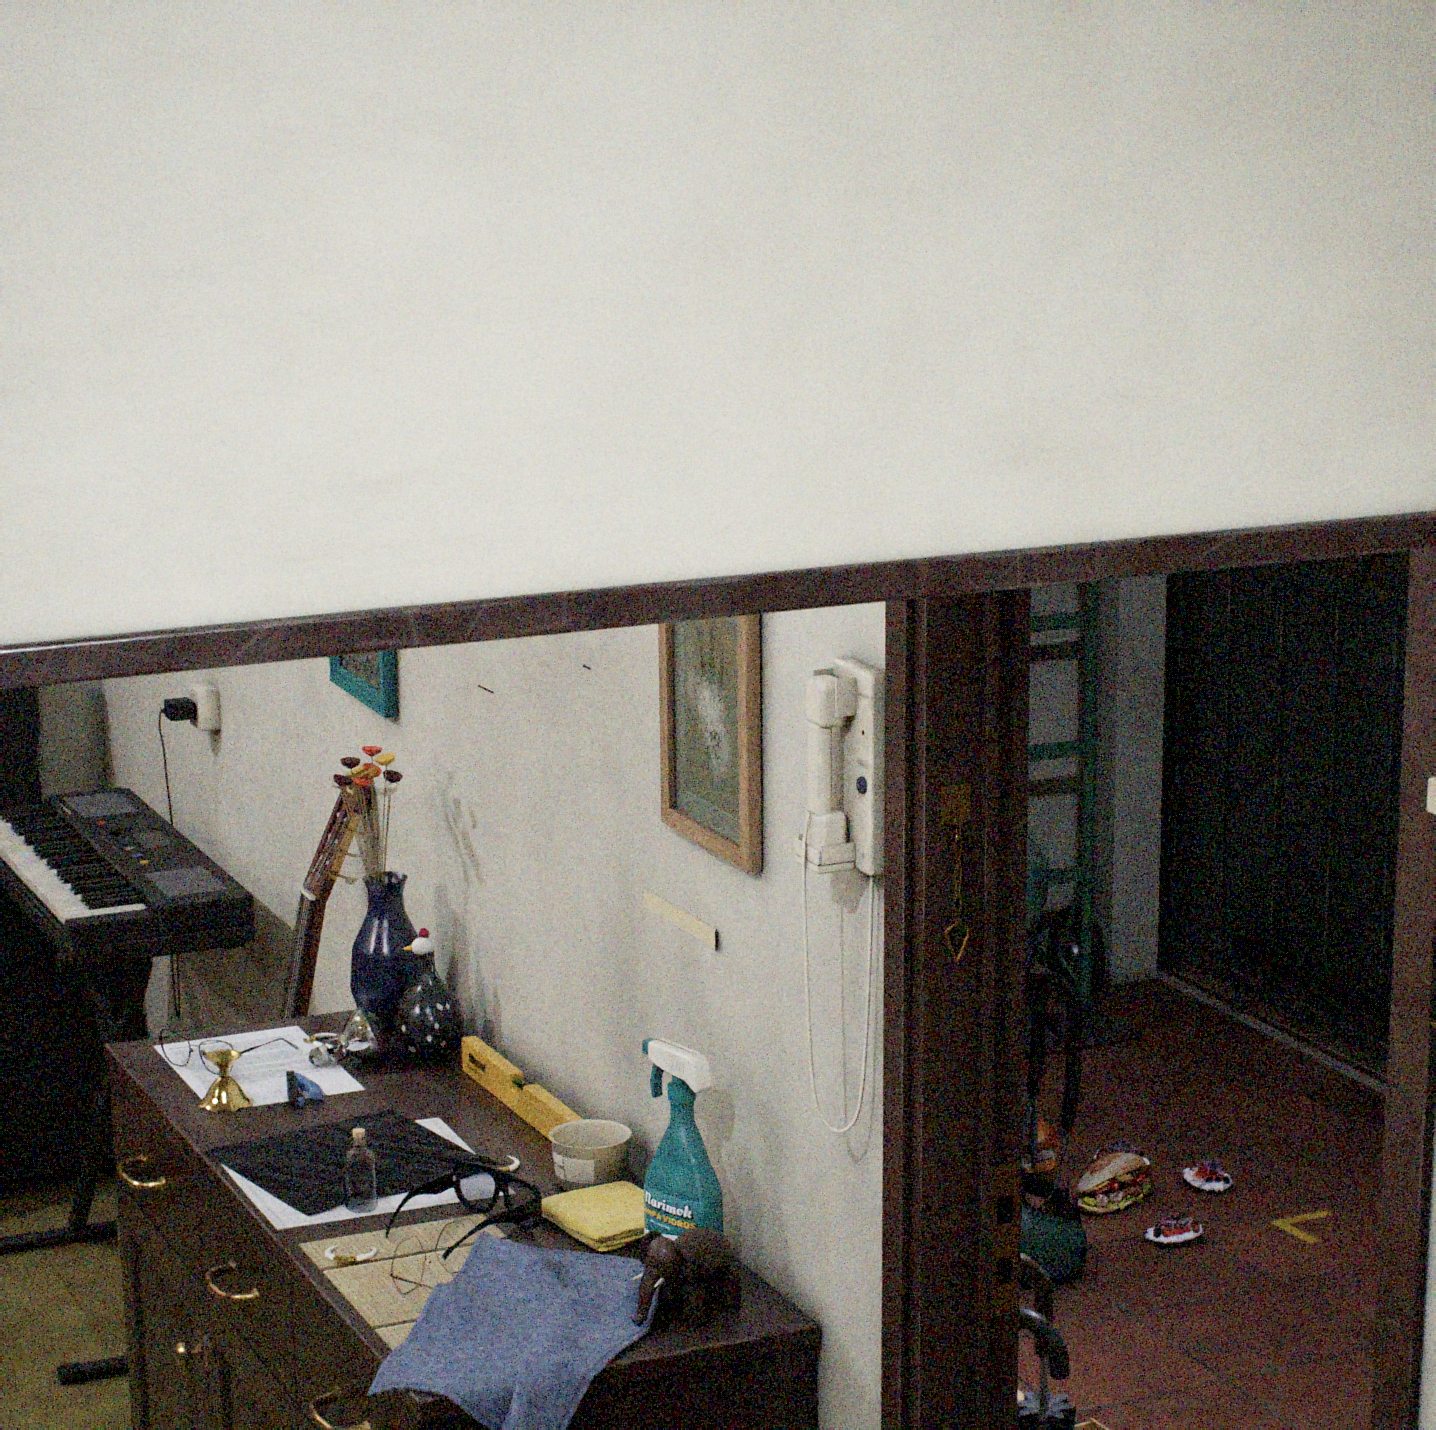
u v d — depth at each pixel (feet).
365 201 3.483
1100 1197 20.157
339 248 3.482
